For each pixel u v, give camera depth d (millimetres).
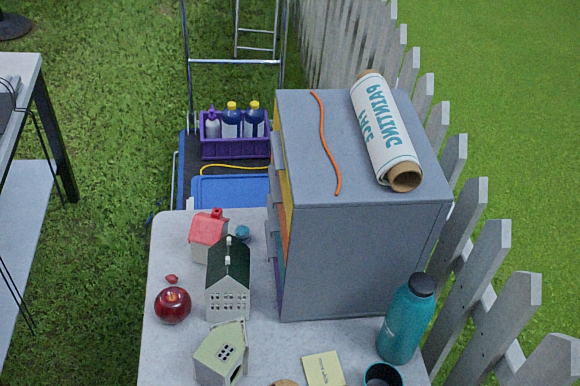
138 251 2141
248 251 1150
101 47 3103
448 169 1186
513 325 951
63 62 3003
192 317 1174
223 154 2277
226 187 1926
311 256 1012
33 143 2533
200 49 3206
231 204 1870
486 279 1050
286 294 1094
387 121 978
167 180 2432
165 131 2677
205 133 2390
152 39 3228
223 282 1063
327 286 1095
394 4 1537
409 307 998
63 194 2331
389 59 1560
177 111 2781
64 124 2646
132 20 3378
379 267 1070
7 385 1754
